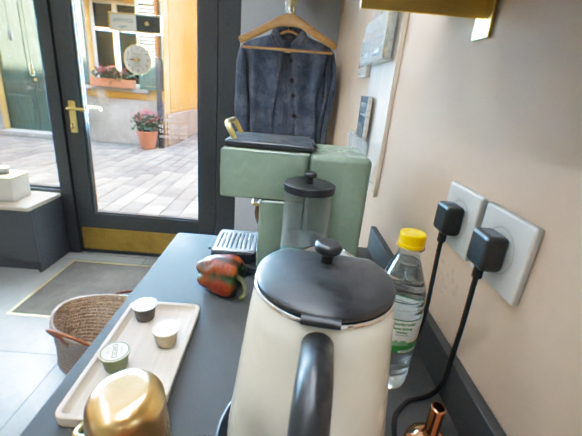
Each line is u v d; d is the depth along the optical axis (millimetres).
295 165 617
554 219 306
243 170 622
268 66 1647
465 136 470
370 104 931
